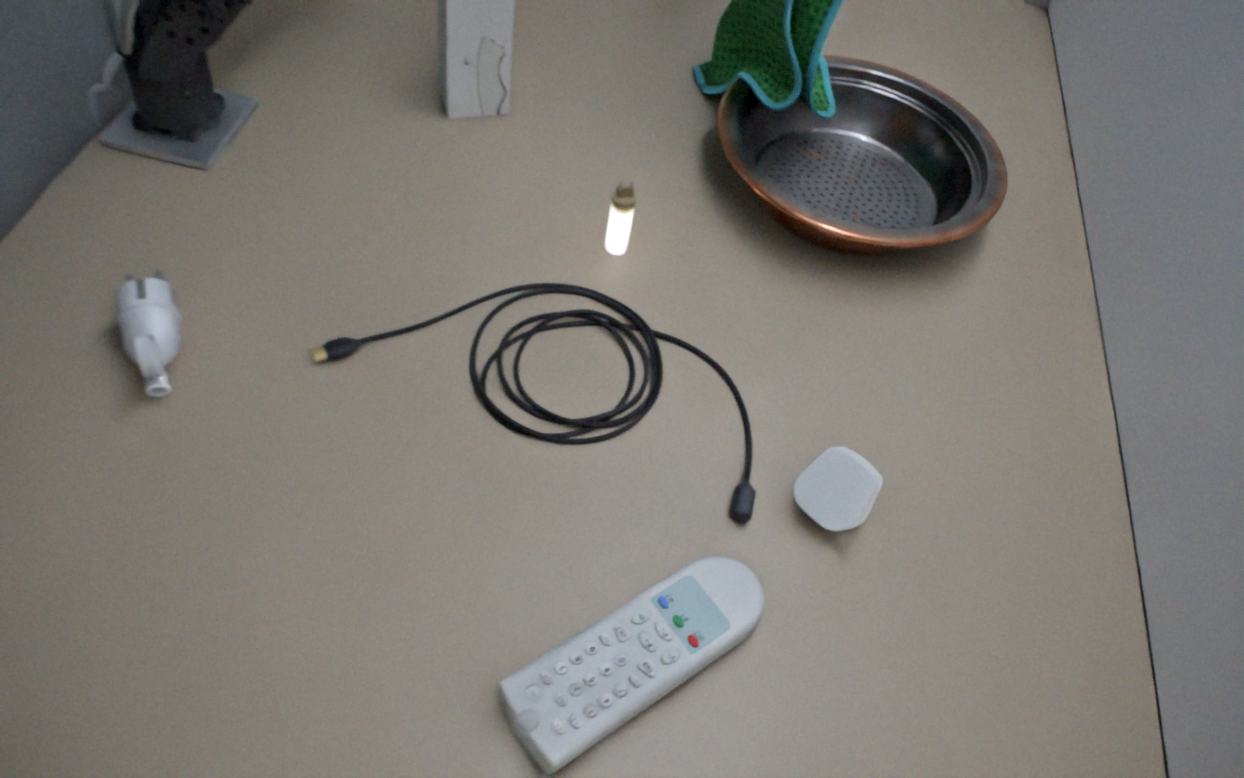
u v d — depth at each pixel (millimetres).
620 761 523
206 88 758
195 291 687
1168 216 719
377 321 692
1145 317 719
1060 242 850
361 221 752
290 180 770
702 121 892
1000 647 595
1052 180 906
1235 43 676
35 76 1293
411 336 687
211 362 650
